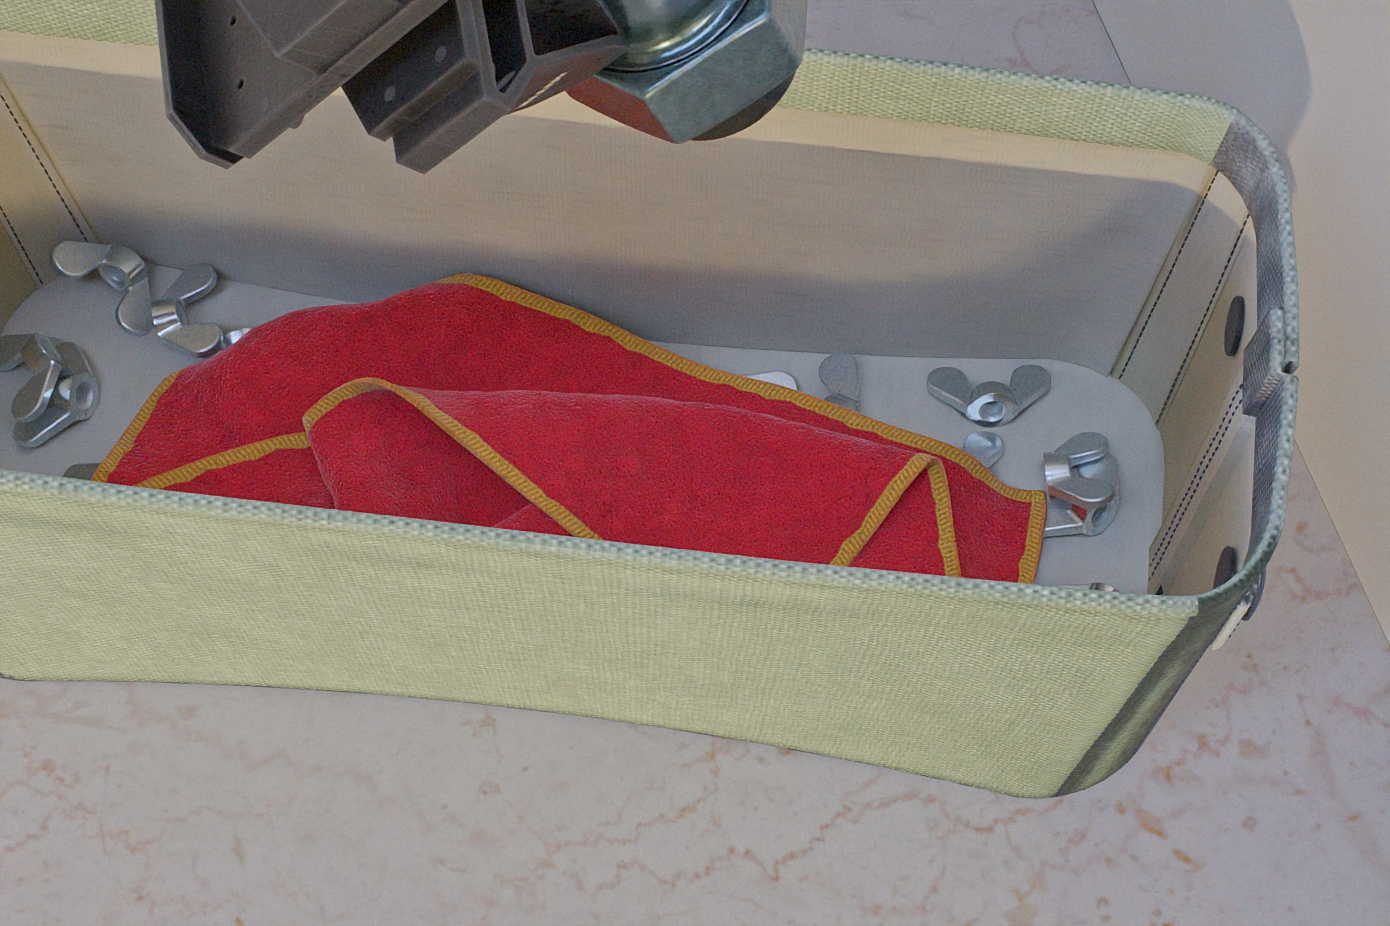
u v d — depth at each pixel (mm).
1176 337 718
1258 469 605
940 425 752
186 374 742
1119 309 729
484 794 698
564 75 468
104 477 719
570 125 681
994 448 742
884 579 572
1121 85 638
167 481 717
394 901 683
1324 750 705
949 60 819
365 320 733
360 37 426
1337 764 703
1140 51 797
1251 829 694
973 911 682
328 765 702
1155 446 749
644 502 710
